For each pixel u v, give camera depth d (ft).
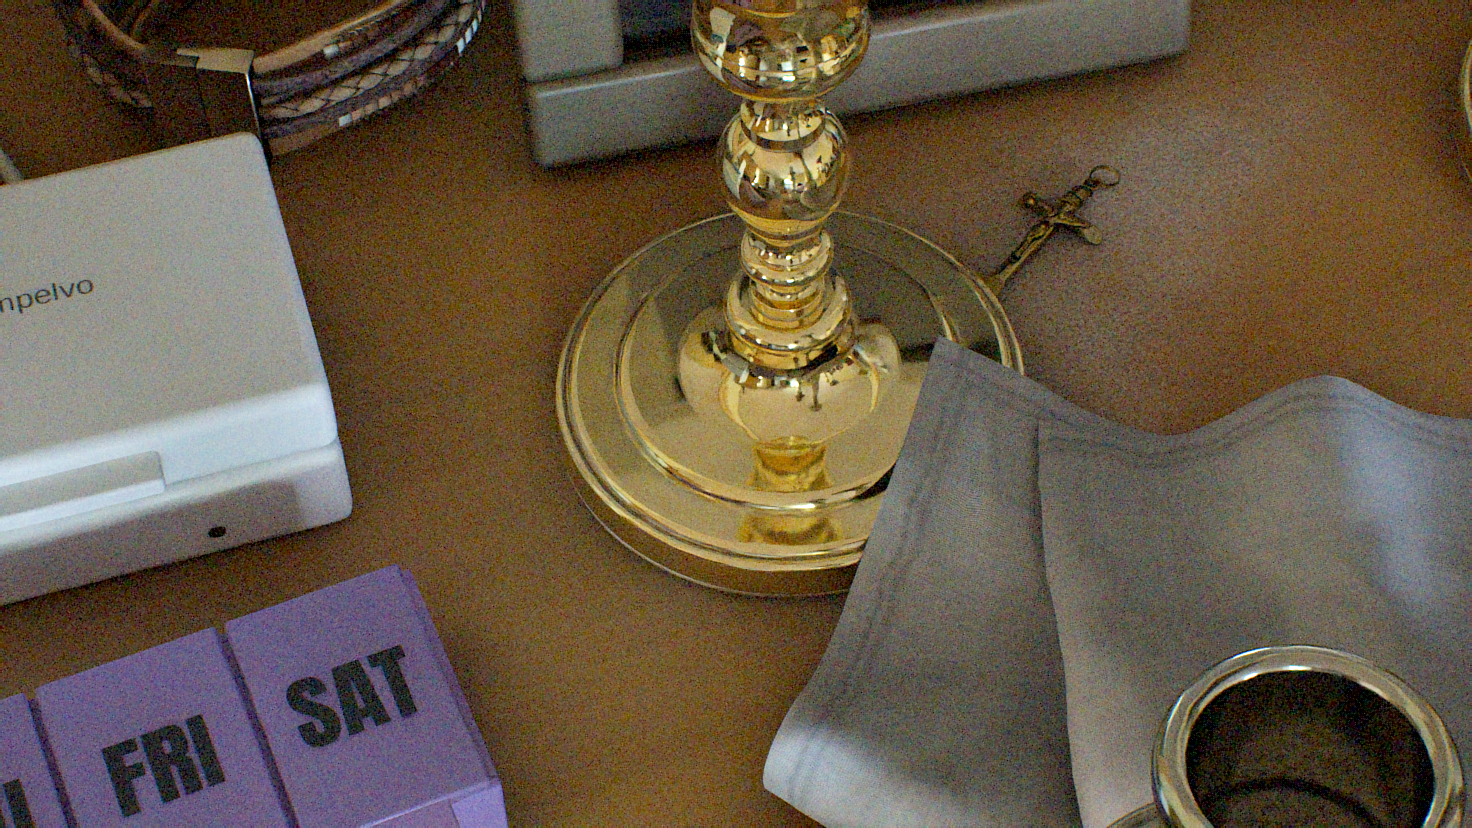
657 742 1.780
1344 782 1.096
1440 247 1.979
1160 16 2.042
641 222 2.017
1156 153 2.036
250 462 1.812
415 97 2.090
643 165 2.046
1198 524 1.822
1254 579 1.778
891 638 1.798
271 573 1.861
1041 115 2.060
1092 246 1.990
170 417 1.776
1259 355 1.933
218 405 1.780
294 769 1.687
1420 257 1.975
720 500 1.835
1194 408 1.910
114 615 1.847
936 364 1.868
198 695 1.718
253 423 1.786
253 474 1.824
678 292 1.922
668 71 1.999
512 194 2.035
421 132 2.071
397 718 1.704
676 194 2.030
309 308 1.983
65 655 1.832
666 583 1.846
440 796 1.674
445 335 1.966
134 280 1.838
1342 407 1.842
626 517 1.840
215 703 1.714
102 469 1.772
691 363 1.884
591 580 1.849
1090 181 2.021
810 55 1.630
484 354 1.956
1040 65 2.047
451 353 1.957
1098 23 2.037
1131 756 1.661
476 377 1.945
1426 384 1.914
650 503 1.838
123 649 1.833
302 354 1.800
